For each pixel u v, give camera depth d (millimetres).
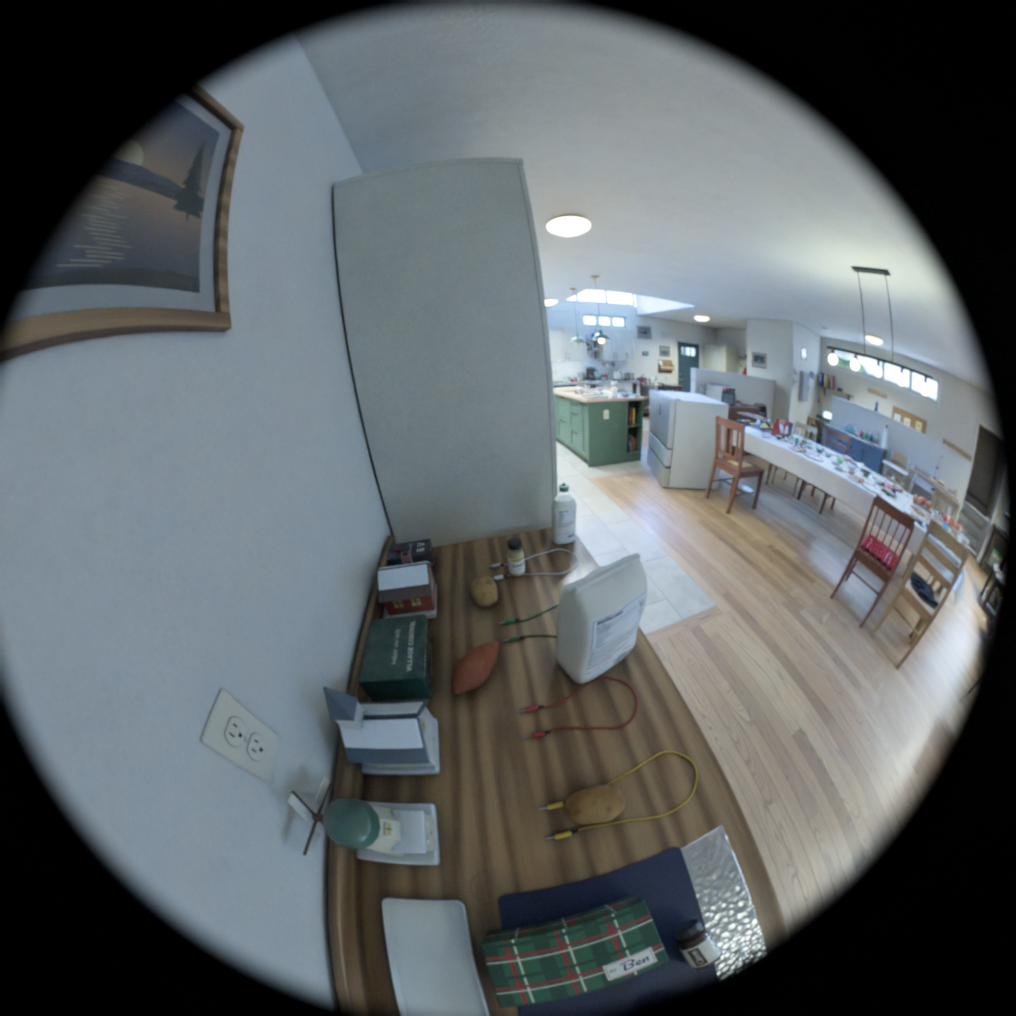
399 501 979
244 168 127
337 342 668
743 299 2614
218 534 251
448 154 692
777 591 1434
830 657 834
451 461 940
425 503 994
